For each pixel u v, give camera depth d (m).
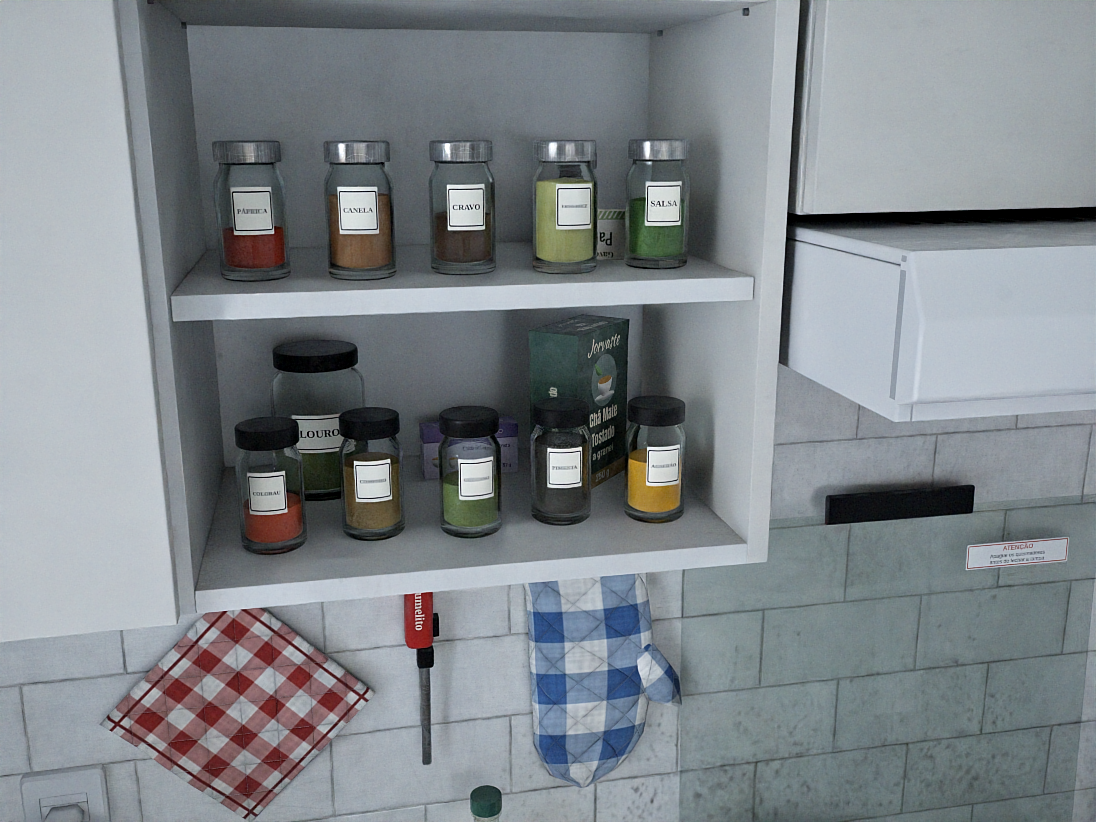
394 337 1.066
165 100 0.784
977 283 0.666
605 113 1.053
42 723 1.102
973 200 0.810
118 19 0.671
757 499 0.860
